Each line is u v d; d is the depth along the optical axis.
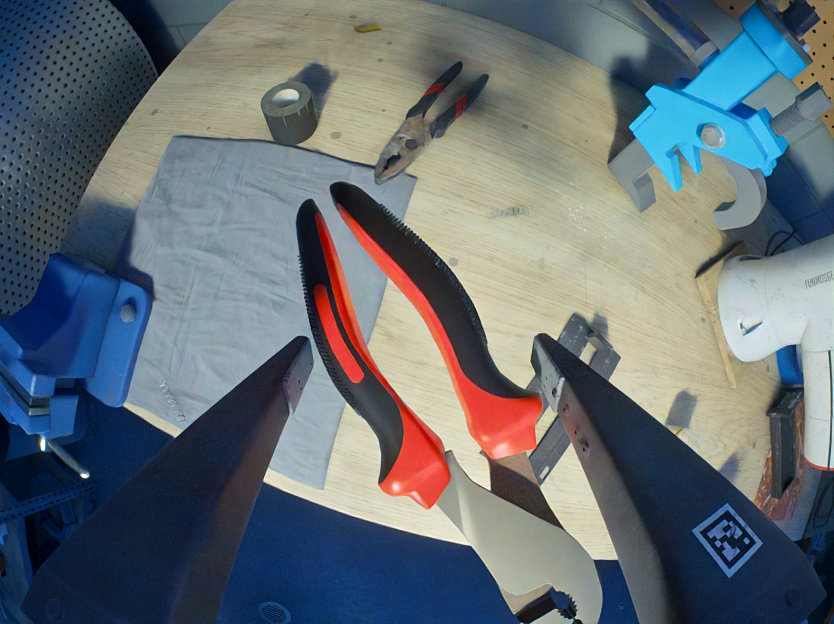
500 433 0.098
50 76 0.224
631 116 0.376
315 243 0.118
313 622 1.021
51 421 0.192
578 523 0.297
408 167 0.327
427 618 1.068
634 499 0.053
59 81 0.246
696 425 0.324
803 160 0.277
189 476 0.057
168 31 0.460
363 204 0.122
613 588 1.144
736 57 0.131
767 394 0.346
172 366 0.279
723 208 0.248
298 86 0.278
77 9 0.192
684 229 0.358
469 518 0.097
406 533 1.117
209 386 0.281
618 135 0.366
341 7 0.358
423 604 1.077
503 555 0.093
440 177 0.329
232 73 0.327
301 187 0.313
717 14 0.189
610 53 0.353
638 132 0.267
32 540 0.745
